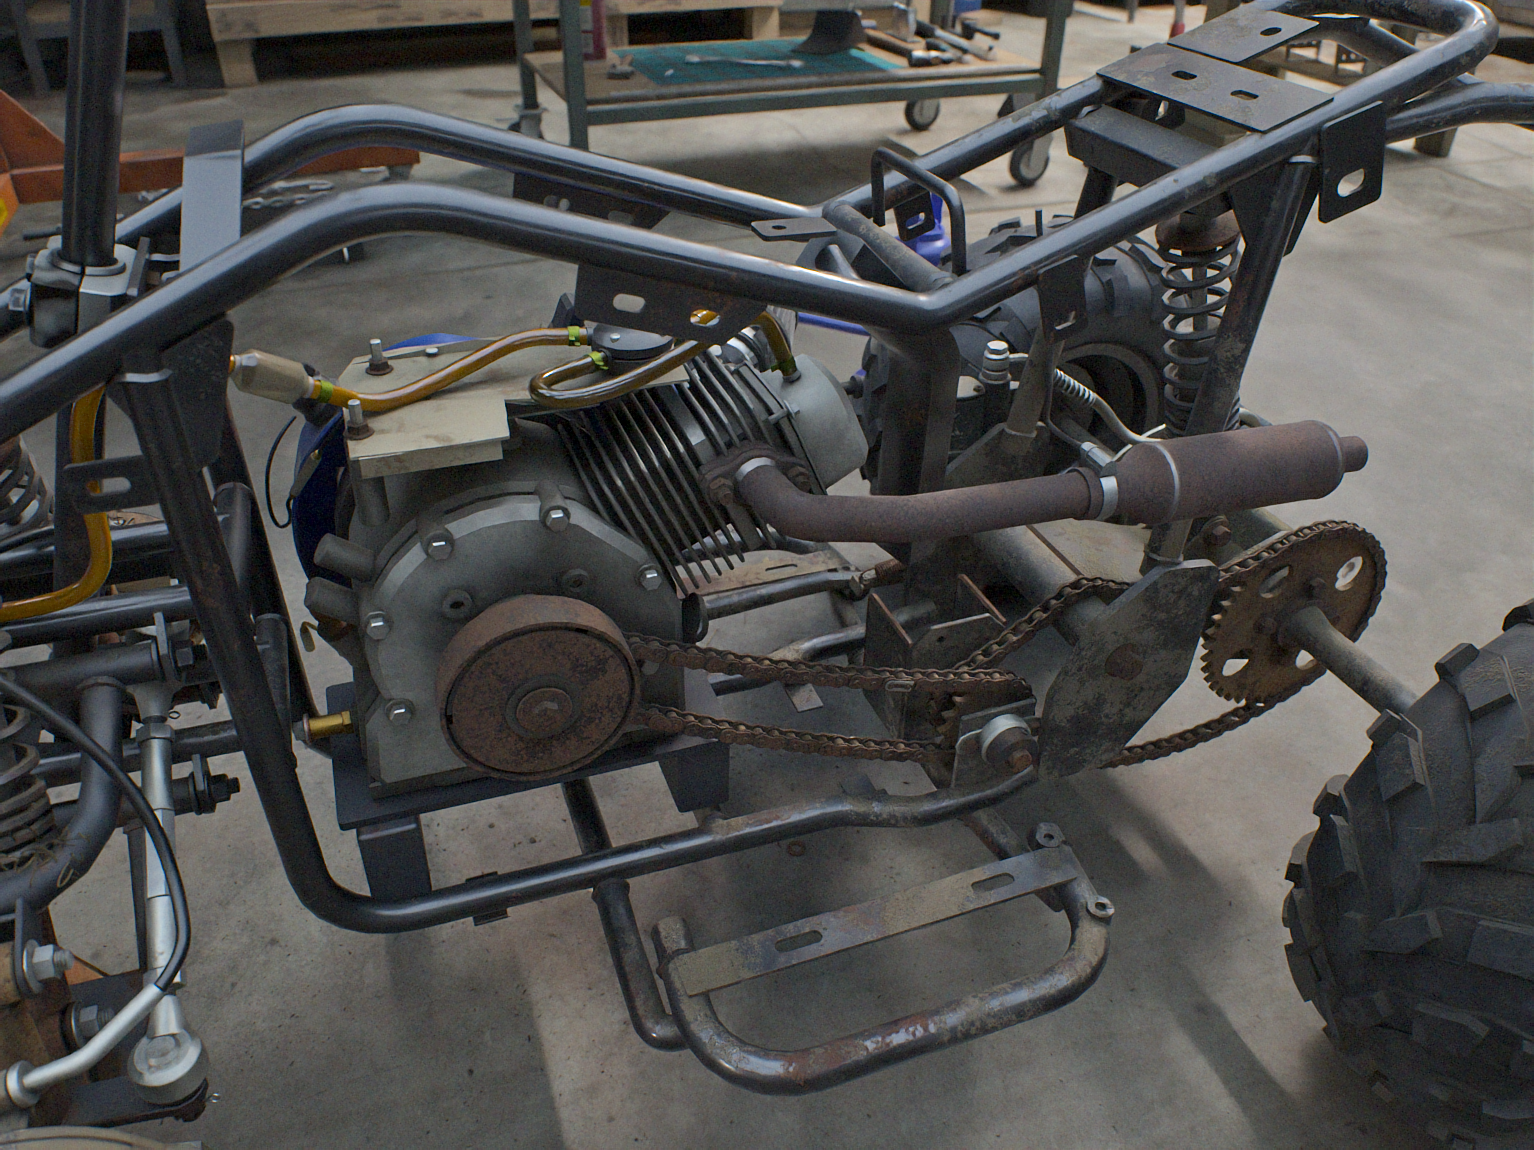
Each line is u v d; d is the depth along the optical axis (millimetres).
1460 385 1710
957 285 592
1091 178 772
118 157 498
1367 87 614
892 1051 627
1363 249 2218
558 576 628
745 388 665
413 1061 791
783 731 741
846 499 596
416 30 4040
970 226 2297
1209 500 638
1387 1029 635
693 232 2252
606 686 604
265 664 681
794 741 736
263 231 462
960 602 873
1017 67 2409
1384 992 622
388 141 599
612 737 628
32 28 3185
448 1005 828
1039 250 596
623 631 653
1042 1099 771
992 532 871
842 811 782
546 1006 829
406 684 631
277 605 724
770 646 1177
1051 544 856
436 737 658
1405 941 597
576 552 623
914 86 2317
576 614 583
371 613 598
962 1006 646
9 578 614
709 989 651
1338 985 663
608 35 3645
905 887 922
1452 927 582
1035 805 996
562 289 1996
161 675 576
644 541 662
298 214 462
